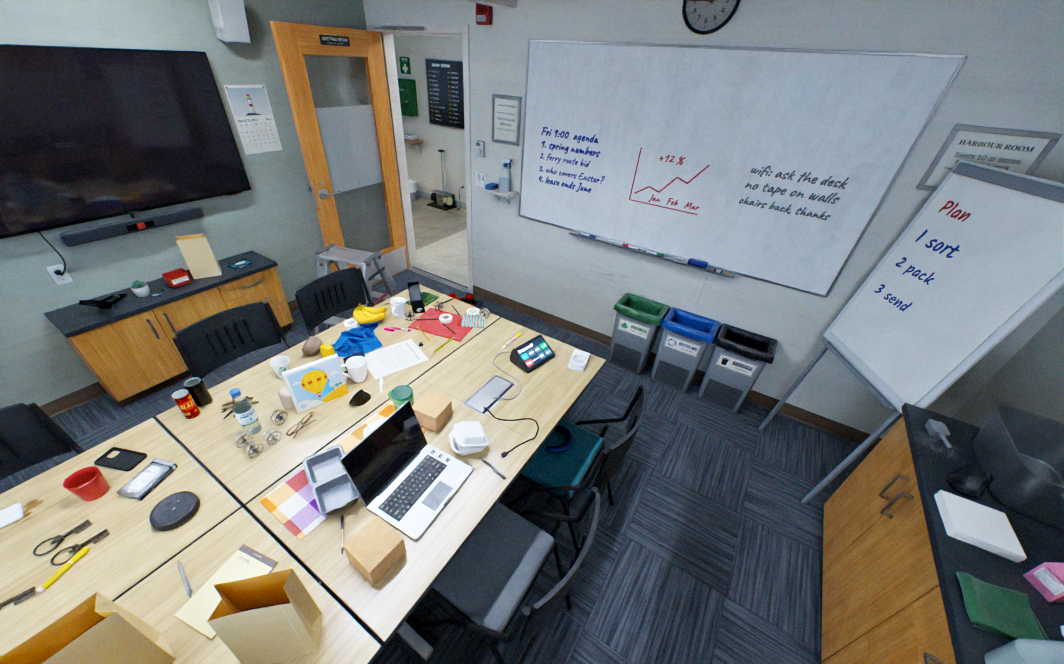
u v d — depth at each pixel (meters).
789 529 2.146
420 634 1.679
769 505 2.259
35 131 2.027
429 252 4.883
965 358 1.603
